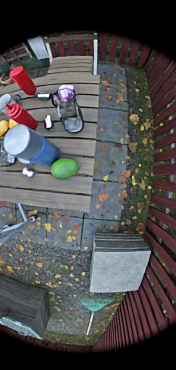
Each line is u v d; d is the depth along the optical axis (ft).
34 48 2.299
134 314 2.632
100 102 3.759
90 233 4.193
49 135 1.643
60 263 4.383
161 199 3.029
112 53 2.757
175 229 2.211
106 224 4.131
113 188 4.009
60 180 1.692
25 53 2.482
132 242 3.478
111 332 3.563
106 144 3.896
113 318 4.225
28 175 1.619
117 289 3.105
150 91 3.331
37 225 4.301
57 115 1.608
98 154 3.944
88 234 4.200
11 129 0.810
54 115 1.610
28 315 2.896
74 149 1.641
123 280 3.060
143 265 2.978
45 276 4.509
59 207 1.727
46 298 4.467
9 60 2.582
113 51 2.623
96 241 3.561
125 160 3.901
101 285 3.117
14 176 1.732
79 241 4.248
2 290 3.737
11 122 1.543
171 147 2.671
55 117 1.613
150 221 3.532
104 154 3.931
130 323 2.557
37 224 4.297
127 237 3.790
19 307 3.159
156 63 2.321
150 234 3.434
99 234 3.966
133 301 3.125
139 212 4.015
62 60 2.262
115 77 3.581
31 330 2.392
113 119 3.793
